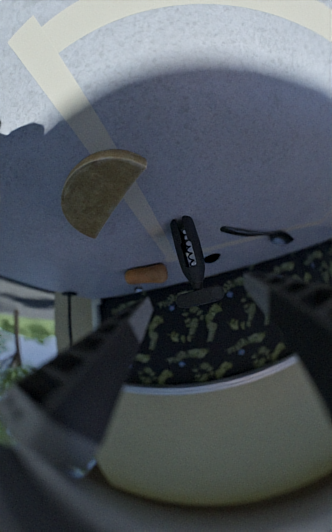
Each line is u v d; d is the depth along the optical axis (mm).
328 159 78
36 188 101
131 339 63
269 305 53
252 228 291
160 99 59
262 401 388
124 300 742
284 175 139
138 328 72
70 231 195
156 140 100
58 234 192
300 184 150
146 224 228
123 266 376
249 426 326
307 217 255
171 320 641
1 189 68
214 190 176
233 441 294
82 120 59
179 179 153
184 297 188
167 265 427
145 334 637
